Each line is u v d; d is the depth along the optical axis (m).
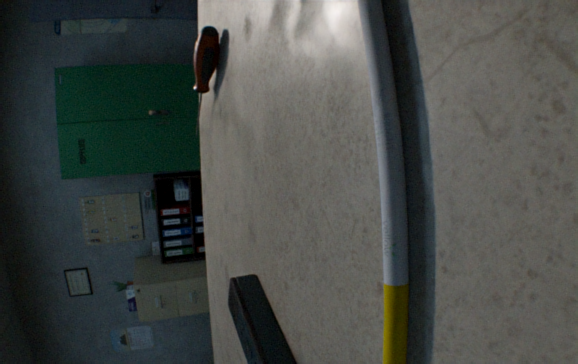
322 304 0.155
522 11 0.052
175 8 2.446
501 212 0.066
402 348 0.095
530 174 0.058
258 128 0.220
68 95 2.216
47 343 2.962
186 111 2.577
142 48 2.733
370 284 0.118
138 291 2.569
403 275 0.094
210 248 0.444
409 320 0.098
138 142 2.495
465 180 0.075
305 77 0.151
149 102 2.456
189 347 3.578
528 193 0.059
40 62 2.429
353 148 0.122
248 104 0.236
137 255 3.142
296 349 0.190
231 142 0.290
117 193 2.948
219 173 0.348
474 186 0.073
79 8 2.172
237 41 0.249
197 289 2.738
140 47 2.725
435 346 0.087
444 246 0.084
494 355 0.067
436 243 0.087
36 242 2.748
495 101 0.064
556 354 0.051
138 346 3.346
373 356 0.117
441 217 0.084
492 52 0.062
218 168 0.351
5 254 2.649
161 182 3.057
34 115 2.516
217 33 0.287
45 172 2.660
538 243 0.057
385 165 0.094
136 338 3.318
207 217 0.444
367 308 0.120
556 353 0.051
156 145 2.552
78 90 2.236
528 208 0.059
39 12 2.060
